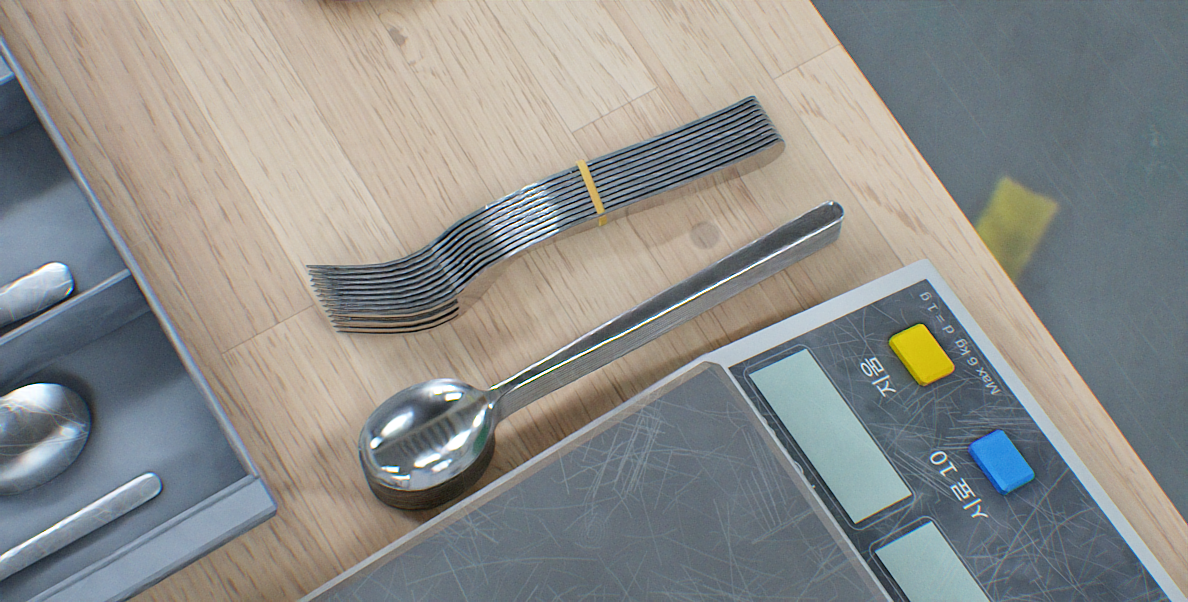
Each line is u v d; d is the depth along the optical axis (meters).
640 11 0.973
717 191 0.941
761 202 0.939
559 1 0.974
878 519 0.814
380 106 0.955
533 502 0.778
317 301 0.922
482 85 0.959
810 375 0.839
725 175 0.933
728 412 0.790
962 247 0.931
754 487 0.780
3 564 0.871
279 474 0.894
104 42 0.967
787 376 0.835
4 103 0.924
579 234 0.933
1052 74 1.915
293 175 0.943
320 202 0.939
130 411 0.900
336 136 0.950
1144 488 0.892
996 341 0.915
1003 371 0.872
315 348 0.914
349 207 0.938
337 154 0.947
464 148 0.948
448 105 0.956
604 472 0.782
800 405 0.830
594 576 0.768
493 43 0.967
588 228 0.925
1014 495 0.840
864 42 1.926
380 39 0.967
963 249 0.931
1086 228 1.861
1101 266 1.848
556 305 0.921
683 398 0.792
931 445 0.840
